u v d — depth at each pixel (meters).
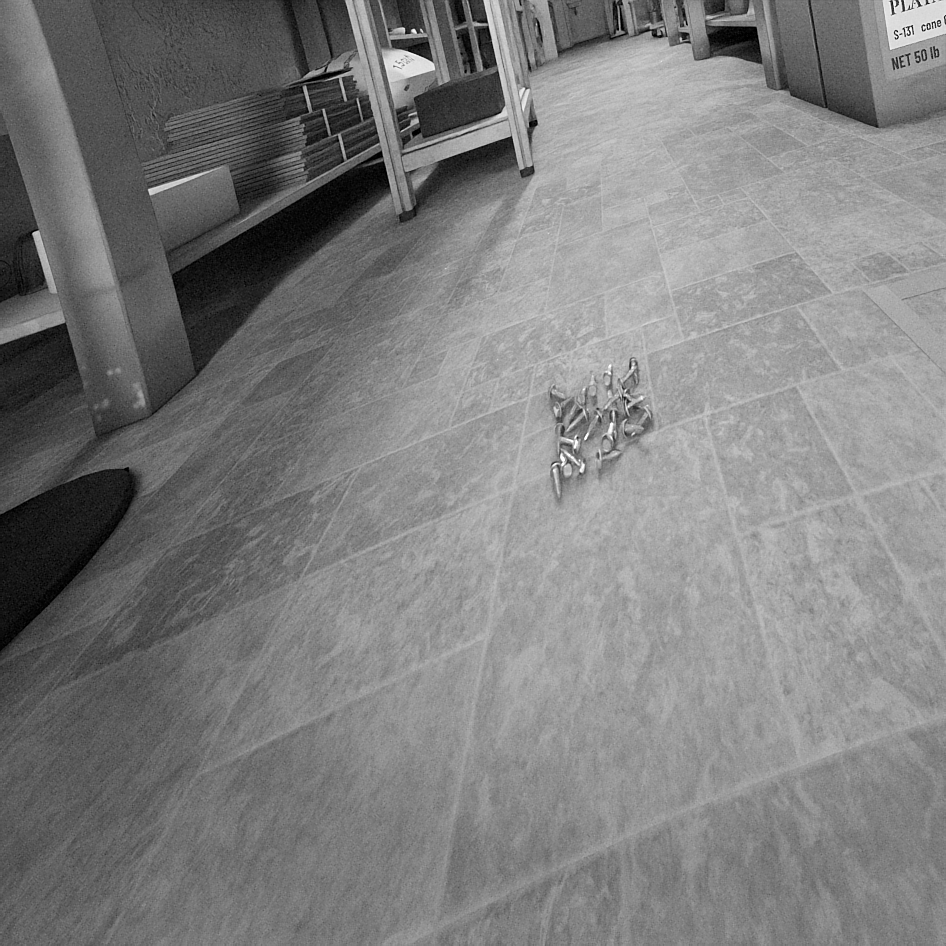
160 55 1.613
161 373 0.730
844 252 0.567
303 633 0.357
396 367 0.615
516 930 0.220
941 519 0.305
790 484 0.342
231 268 1.299
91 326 0.696
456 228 1.039
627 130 1.422
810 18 1.080
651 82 2.168
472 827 0.248
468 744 0.275
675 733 0.253
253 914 0.250
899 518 0.310
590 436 0.423
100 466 0.638
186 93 1.671
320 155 1.231
